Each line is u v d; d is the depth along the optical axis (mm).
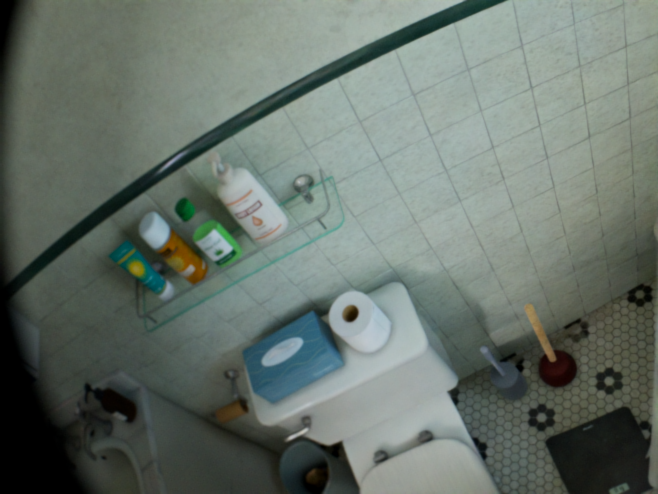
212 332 1045
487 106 1088
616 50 1172
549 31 1041
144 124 674
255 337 1142
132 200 726
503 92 1085
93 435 852
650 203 1676
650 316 1964
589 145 1340
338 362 1108
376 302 1228
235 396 1124
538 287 1672
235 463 1242
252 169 864
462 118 1073
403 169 1077
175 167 754
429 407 1401
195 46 663
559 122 1230
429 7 874
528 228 1441
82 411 785
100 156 641
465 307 1539
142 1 557
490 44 989
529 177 1303
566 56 1108
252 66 750
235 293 1019
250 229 836
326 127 906
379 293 1244
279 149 874
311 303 1180
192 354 1046
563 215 1481
